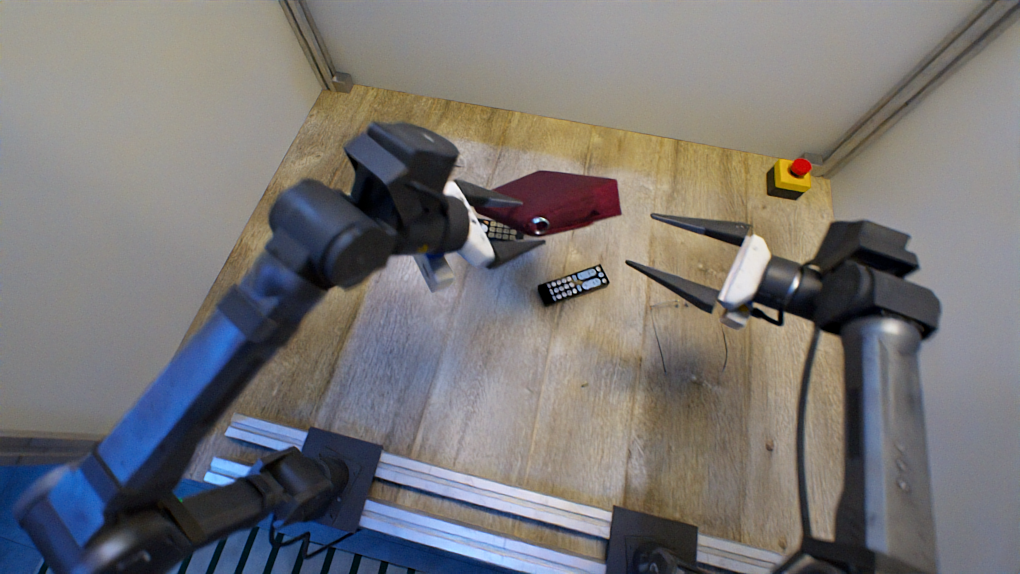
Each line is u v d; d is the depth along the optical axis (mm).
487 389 769
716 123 937
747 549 630
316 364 789
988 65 626
